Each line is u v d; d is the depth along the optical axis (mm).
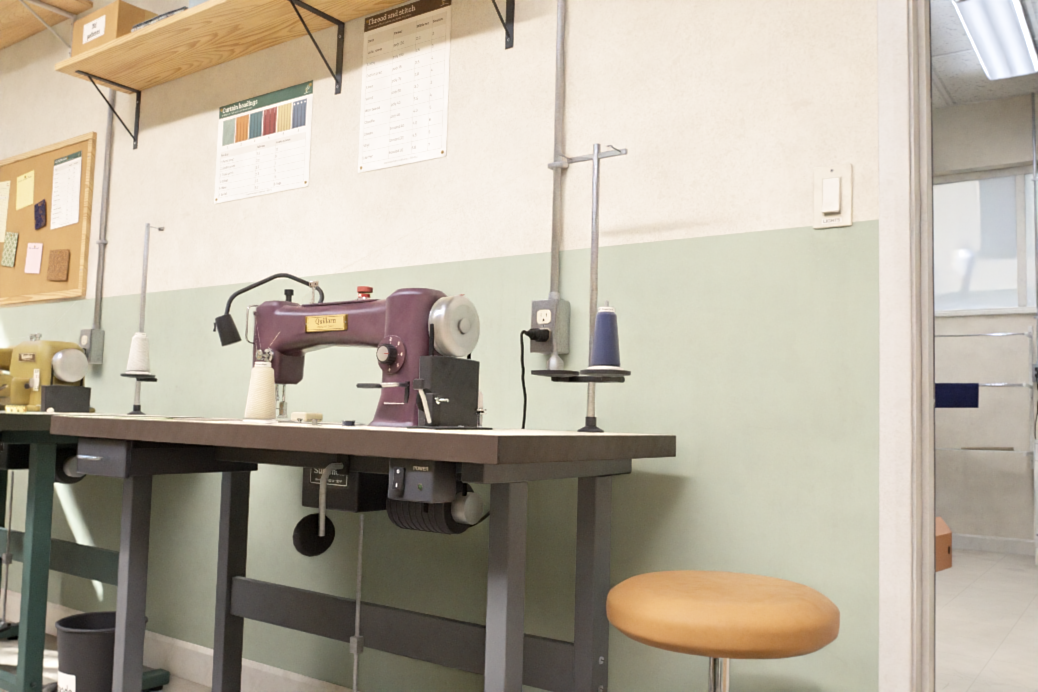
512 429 1828
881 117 1576
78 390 2546
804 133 1669
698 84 1803
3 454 2588
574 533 1890
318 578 2324
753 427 1682
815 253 1640
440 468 1331
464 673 2028
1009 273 5971
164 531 2728
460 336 1656
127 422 1761
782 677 1614
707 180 1776
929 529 1535
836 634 1260
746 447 1687
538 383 1972
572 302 1937
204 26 2476
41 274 3269
